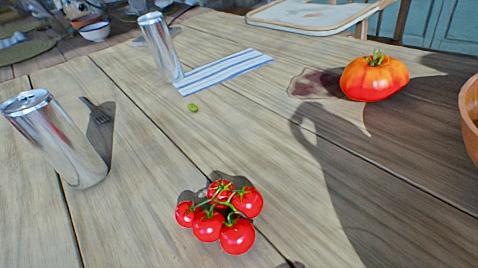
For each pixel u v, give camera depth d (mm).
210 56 799
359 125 451
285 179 386
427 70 546
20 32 1359
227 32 945
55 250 358
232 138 479
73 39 1189
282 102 543
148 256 328
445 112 442
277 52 741
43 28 1392
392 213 320
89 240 361
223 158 442
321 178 377
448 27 1822
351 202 340
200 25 1065
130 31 1156
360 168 380
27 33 1404
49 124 361
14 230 397
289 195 363
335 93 536
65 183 458
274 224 333
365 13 818
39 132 358
